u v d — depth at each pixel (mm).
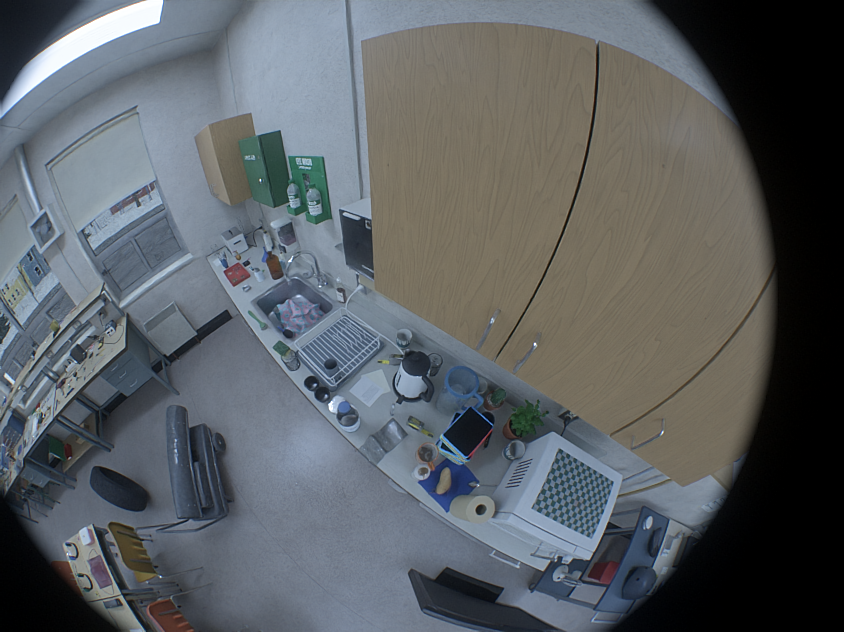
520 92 172
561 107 148
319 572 832
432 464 707
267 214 1820
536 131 192
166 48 567
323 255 1479
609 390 256
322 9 409
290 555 921
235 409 1808
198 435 1369
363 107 653
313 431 1689
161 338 1886
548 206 239
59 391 768
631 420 217
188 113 1218
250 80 929
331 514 1194
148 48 430
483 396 959
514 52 137
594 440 581
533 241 284
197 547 793
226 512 998
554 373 354
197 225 1857
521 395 847
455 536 987
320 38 522
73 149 543
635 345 196
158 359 1970
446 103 252
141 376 1455
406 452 819
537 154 211
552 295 298
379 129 360
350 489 1340
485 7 198
